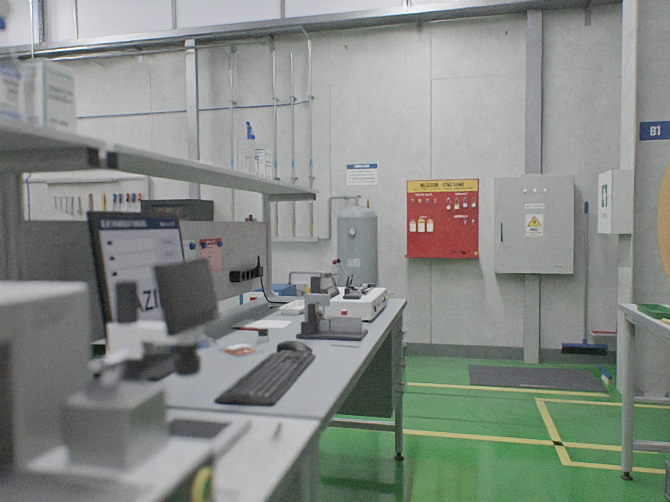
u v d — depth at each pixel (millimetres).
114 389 697
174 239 1651
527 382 4226
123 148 1240
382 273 5187
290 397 1250
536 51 4679
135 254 1445
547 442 3081
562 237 4601
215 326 2136
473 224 4956
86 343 754
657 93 3764
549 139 4783
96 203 5822
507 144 4866
